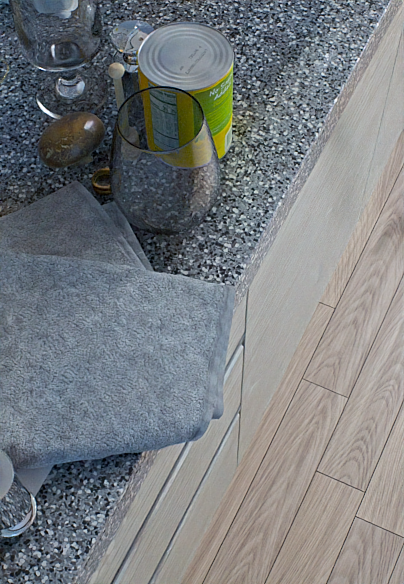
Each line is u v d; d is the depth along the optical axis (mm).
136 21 745
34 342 652
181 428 635
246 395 1140
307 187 958
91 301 669
